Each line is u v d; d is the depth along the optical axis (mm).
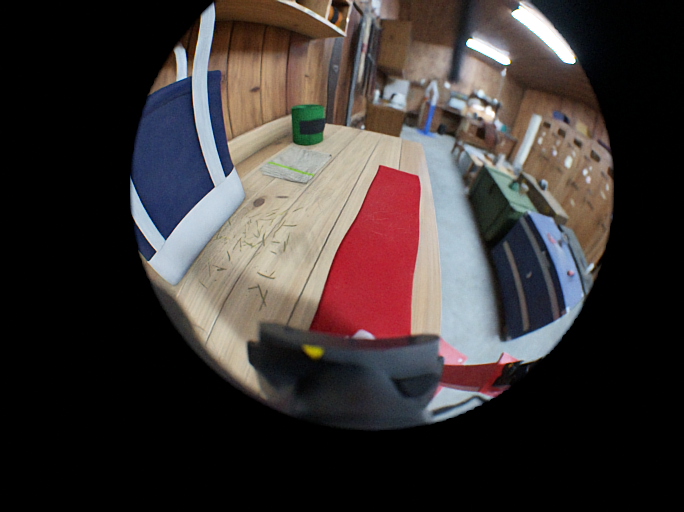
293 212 253
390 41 1204
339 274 183
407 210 302
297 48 402
